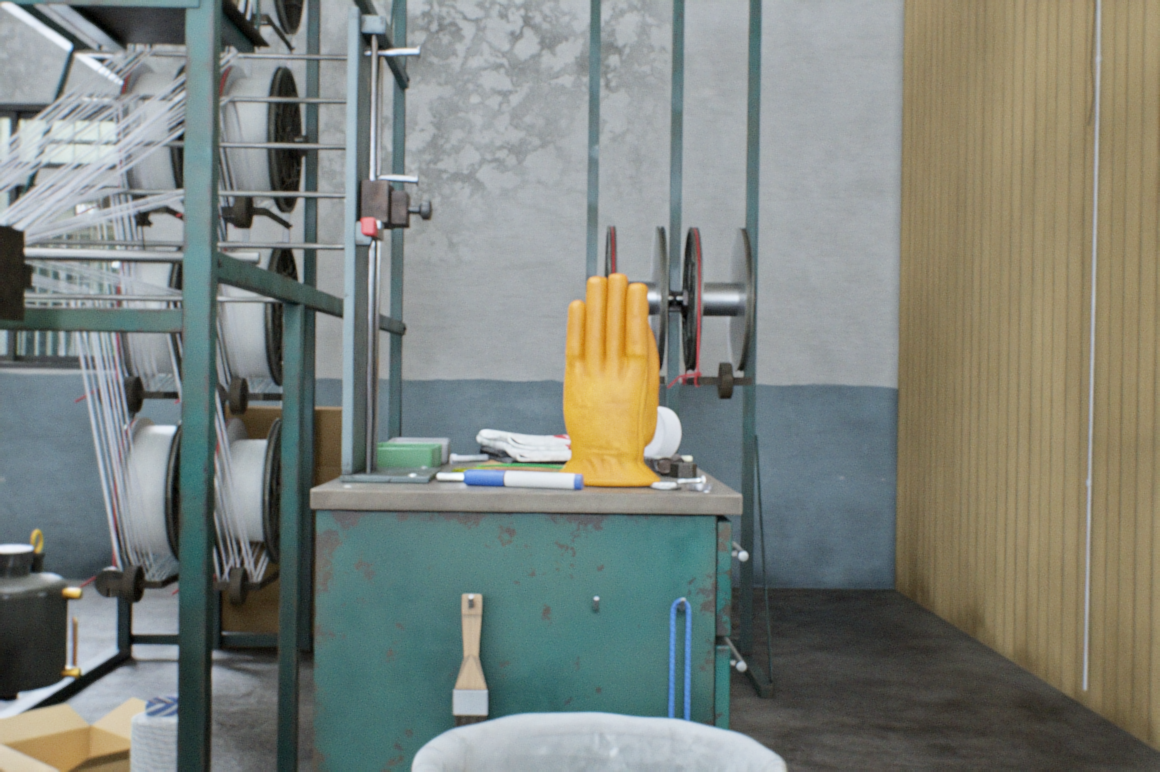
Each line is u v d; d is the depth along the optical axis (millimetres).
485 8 5963
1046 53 4228
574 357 1502
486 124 5966
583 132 5976
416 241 5961
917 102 5756
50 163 5979
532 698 1422
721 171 5992
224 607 4502
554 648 1422
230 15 2093
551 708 1423
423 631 1419
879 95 6007
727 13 5988
